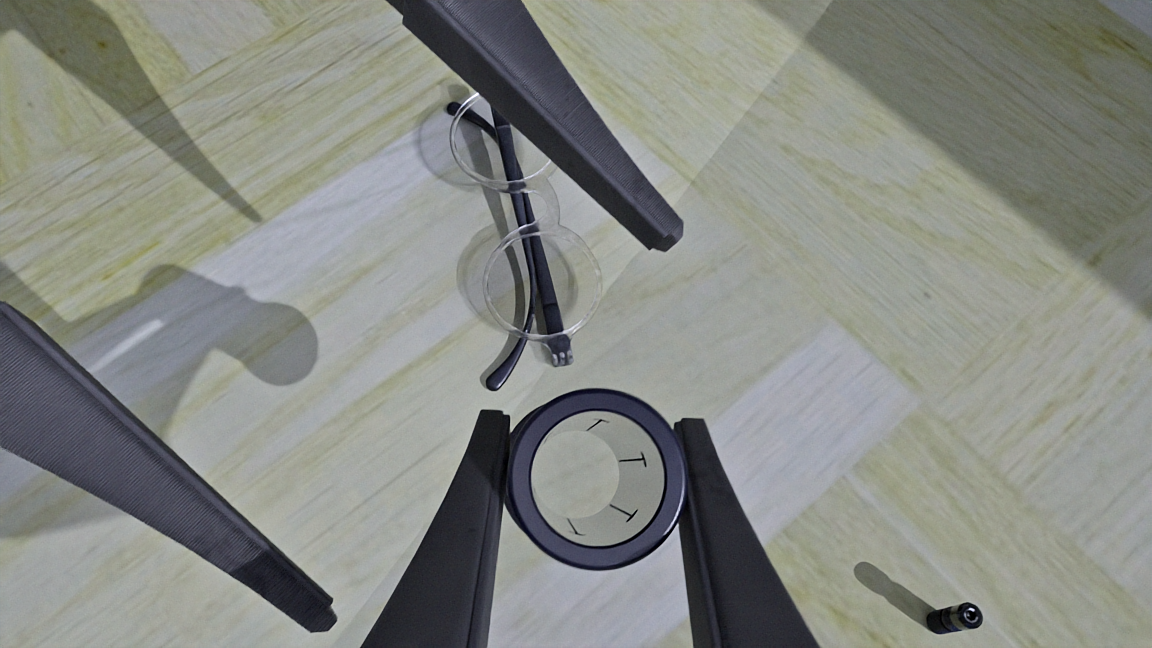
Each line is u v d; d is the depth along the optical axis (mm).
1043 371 316
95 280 335
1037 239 341
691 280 334
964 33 388
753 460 302
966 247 339
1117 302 328
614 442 154
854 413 310
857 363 318
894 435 306
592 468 301
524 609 281
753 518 293
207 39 389
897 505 295
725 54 383
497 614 280
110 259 339
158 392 315
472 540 103
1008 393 313
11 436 107
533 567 287
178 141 364
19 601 283
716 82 376
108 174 357
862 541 290
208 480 300
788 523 293
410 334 324
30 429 108
